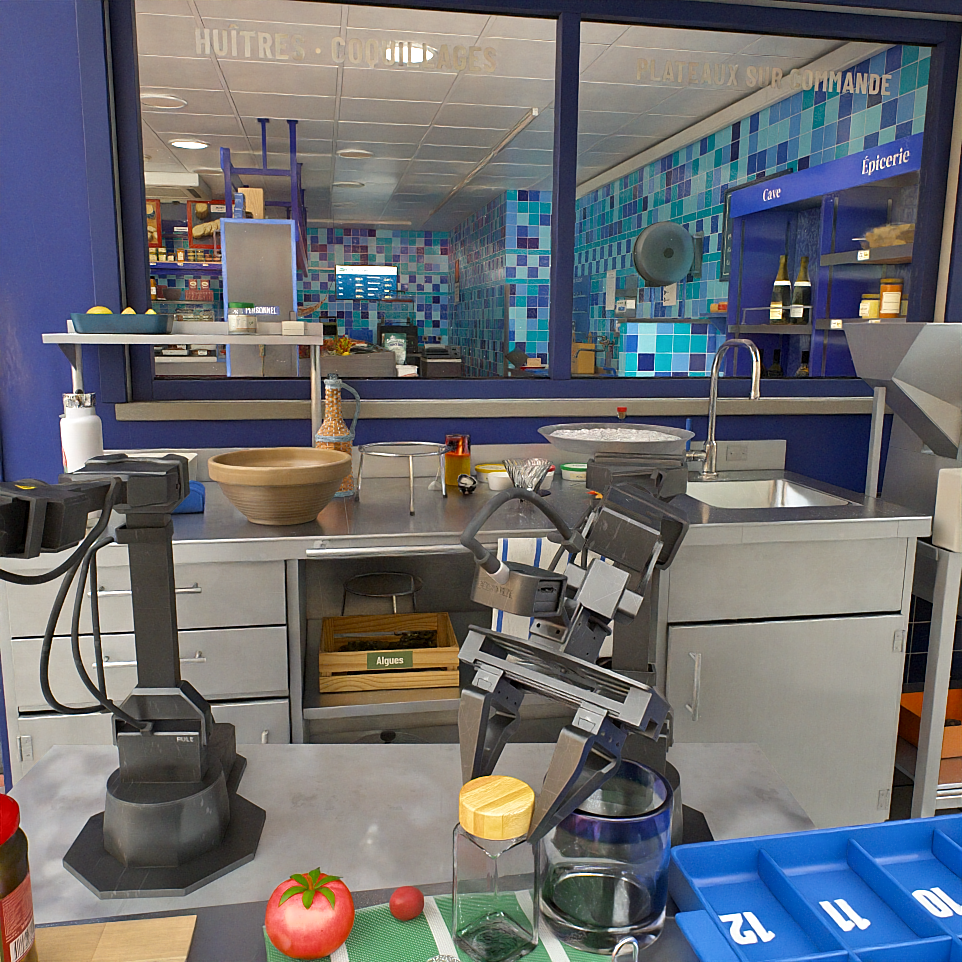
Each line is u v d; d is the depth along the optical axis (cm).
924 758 201.7
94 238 209.5
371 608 237.6
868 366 217.8
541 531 174.8
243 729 173.6
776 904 62.7
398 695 187.2
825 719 197.0
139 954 57.0
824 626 192.8
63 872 94.6
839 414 253.8
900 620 196.0
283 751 121.8
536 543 169.8
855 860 66.2
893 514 191.8
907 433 235.0
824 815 201.5
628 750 98.2
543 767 118.1
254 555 166.0
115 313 213.2
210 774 99.3
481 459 234.8
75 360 208.2
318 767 117.5
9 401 213.9
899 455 237.8
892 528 189.3
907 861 67.9
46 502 60.7
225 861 95.4
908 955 55.8
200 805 95.8
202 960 57.2
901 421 237.6
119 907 89.1
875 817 204.1
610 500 63.7
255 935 59.6
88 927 59.5
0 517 57.0
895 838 68.0
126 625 166.2
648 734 55.8
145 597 93.9
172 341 195.7
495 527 175.8
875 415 217.3
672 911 62.4
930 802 203.1
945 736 217.8
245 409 222.8
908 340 202.8
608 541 62.6
